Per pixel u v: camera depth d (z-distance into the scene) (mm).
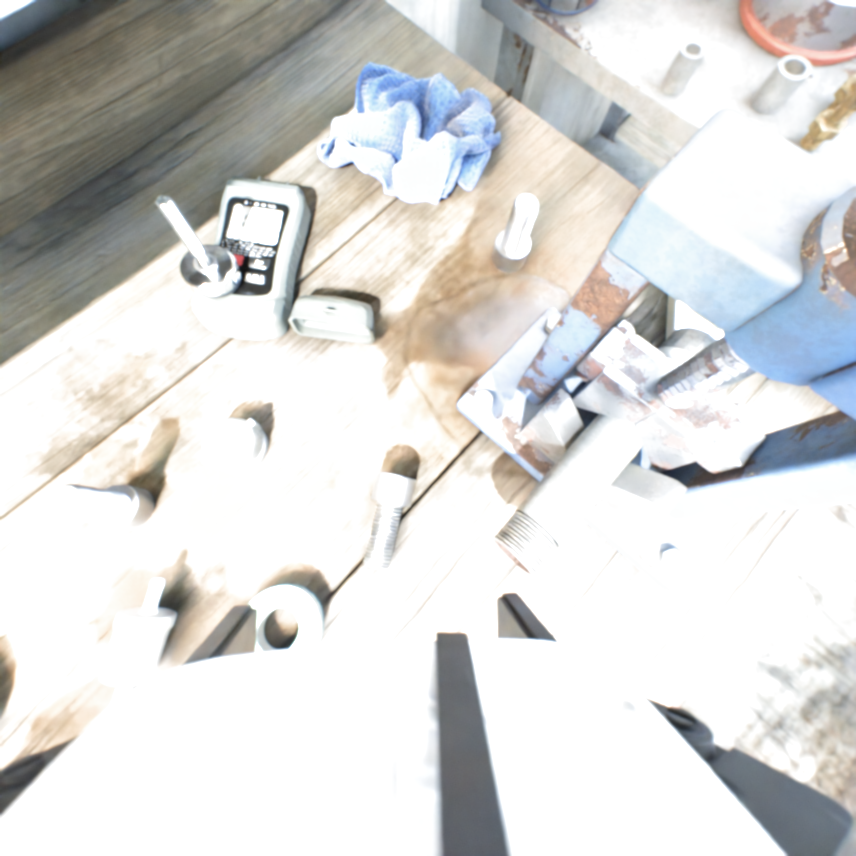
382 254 413
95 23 359
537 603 330
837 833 86
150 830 58
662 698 316
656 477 290
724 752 106
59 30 352
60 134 386
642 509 294
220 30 422
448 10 659
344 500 348
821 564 1216
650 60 616
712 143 164
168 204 292
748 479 242
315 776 63
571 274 410
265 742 72
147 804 62
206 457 332
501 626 160
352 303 363
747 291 161
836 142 581
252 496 348
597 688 86
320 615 318
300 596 314
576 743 71
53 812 63
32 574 331
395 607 327
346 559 336
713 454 252
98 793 65
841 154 576
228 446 330
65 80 367
